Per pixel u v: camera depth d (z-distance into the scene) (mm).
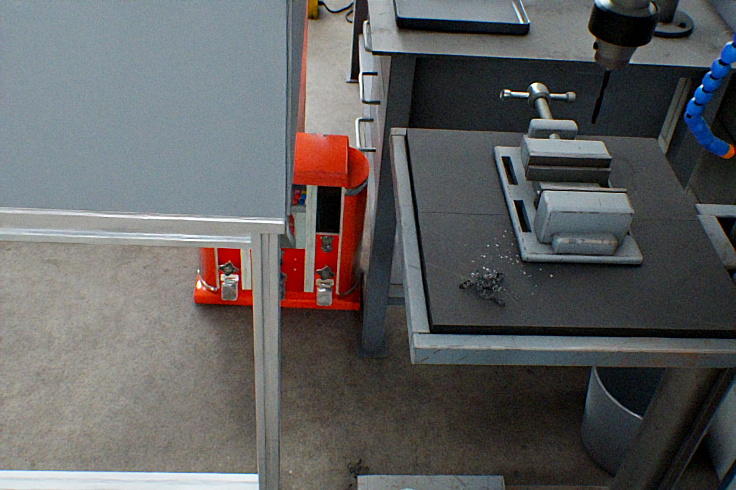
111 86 940
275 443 1428
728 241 1016
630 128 1744
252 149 1003
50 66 920
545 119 1040
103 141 988
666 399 1204
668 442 1236
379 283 1932
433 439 1909
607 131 1746
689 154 1730
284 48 916
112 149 996
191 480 1535
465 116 1703
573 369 2108
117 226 1083
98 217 1072
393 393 2002
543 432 1949
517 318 845
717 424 1901
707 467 1911
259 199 1055
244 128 983
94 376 1968
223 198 1051
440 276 884
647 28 791
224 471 1800
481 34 1573
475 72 1636
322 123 2888
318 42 3342
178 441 1849
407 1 1650
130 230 1101
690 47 1604
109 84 938
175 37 903
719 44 1624
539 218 915
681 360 855
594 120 889
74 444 1821
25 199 1041
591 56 1541
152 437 1851
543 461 1887
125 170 1017
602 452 1842
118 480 1527
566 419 1984
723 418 1875
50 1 870
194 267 2282
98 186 1032
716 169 1939
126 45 907
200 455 1826
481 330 839
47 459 1787
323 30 3425
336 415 1938
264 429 1401
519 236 930
